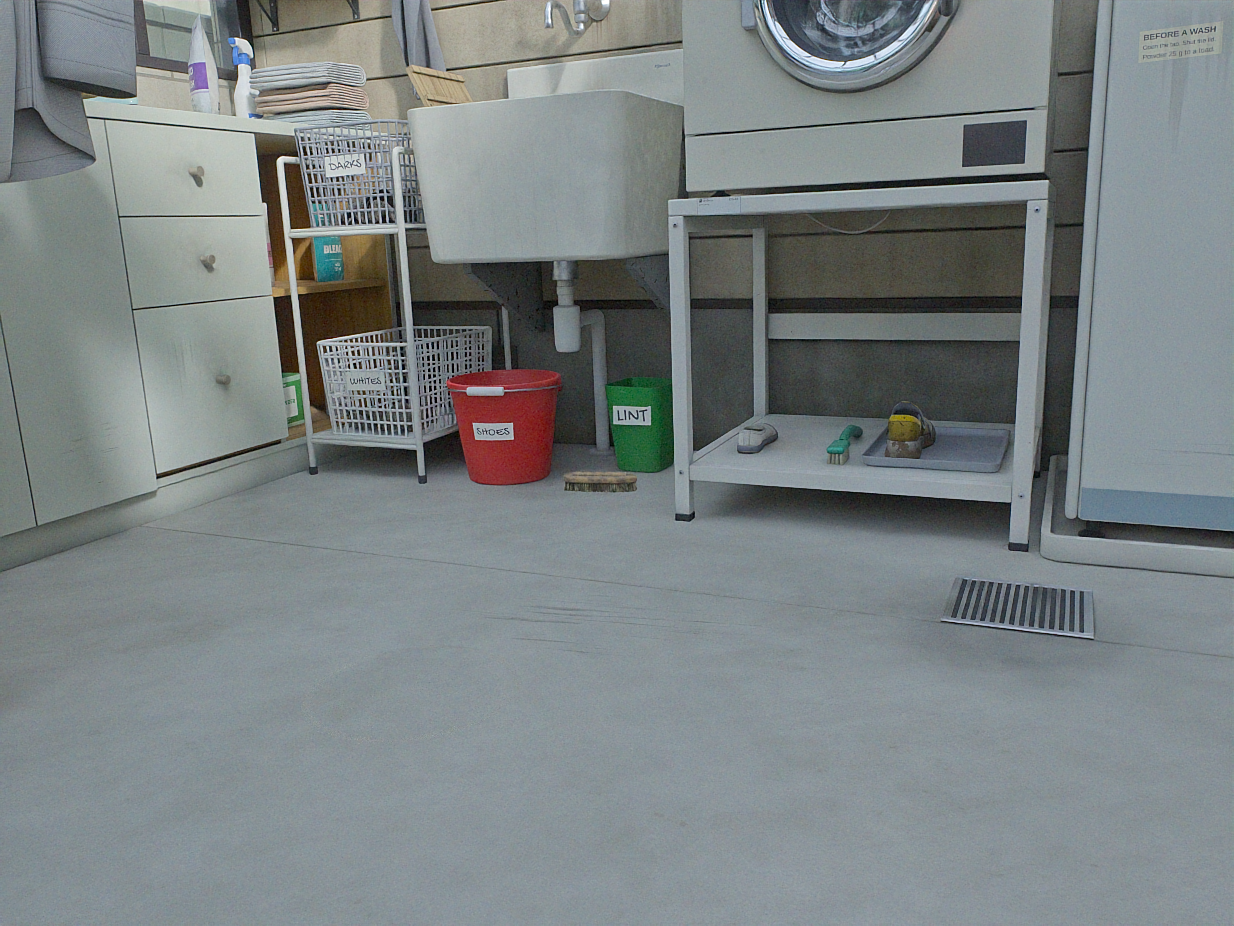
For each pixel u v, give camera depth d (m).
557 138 2.030
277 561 1.839
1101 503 1.695
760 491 2.188
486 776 1.081
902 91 1.711
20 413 1.829
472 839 0.970
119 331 2.008
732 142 1.852
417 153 2.178
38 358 1.854
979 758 1.078
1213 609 1.451
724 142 1.858
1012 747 1.098
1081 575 1.607
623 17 2.420
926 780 1.040
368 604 1.604
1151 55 1.526
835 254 2.337
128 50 0.862
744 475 1.915
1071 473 1.707
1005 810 0.982
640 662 1.350
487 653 1.399
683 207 1.844
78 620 1.585
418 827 0.993
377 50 2.721
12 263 1.798
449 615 1.544
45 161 0.848
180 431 2.161
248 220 2.302
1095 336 1.644
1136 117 1.552
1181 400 1.613
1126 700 1.193
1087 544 1.642
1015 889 0.867
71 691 1.330
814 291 2.377
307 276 2.936
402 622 1.524
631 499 2.164
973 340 2.255
